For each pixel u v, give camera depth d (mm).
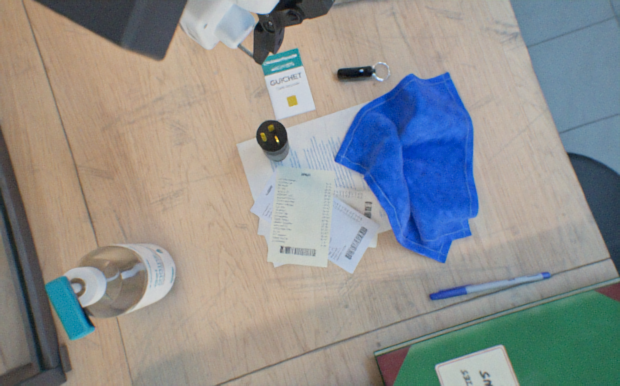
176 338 572
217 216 587
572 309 553
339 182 591
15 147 598
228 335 572
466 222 580
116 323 575
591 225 585
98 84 606
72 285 398
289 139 597
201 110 602
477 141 596
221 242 584
